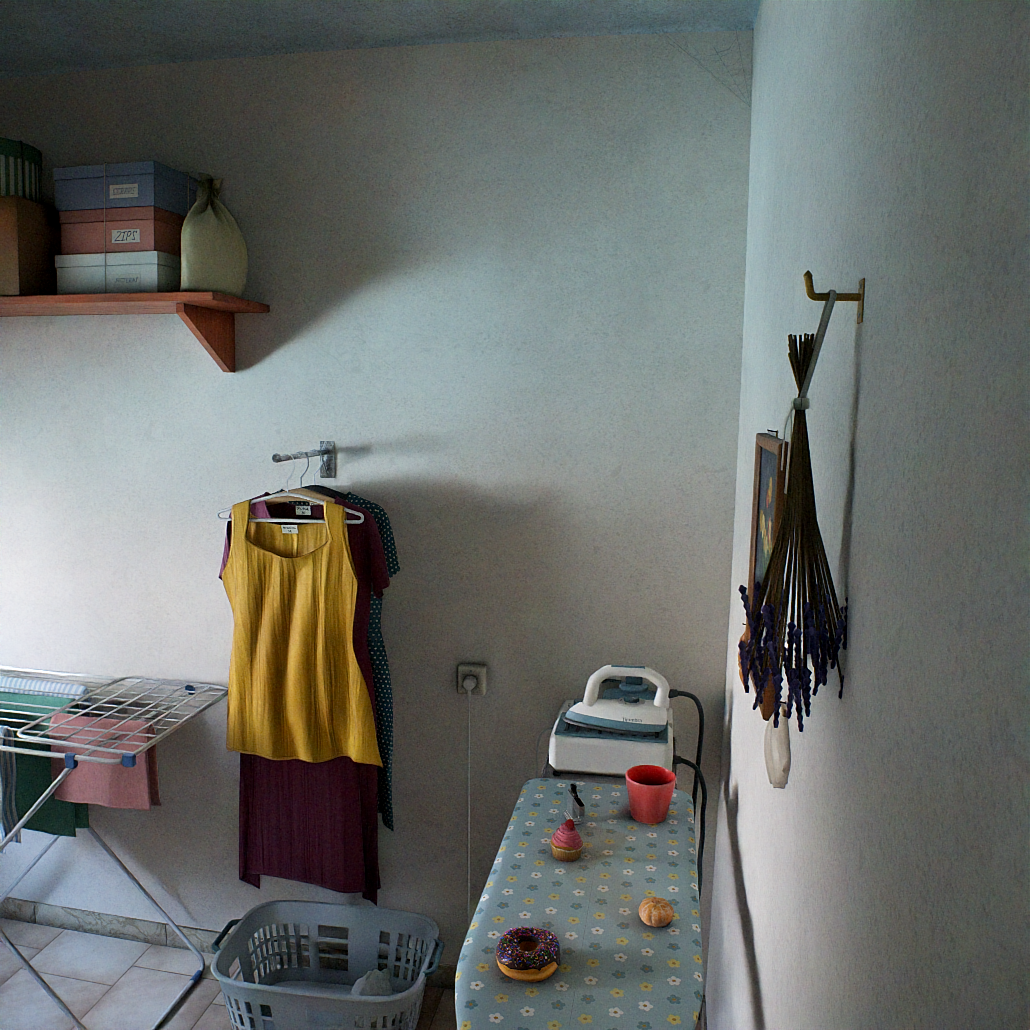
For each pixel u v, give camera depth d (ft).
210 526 8.311
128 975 8.504
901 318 2.309
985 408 1.671
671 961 4.530
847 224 3.059
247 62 7.674
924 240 2.110
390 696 7.858
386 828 8.404
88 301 7.098
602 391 7.517
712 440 7.412
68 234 7.353
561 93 7.254
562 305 7.481
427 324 7.702
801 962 3.318
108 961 8.705
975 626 1.680
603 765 6.815
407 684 8.171
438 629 8.049
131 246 7.242
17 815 7.405
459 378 7.715
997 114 1.628
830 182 3.409
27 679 8.902
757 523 5.345
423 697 8.161
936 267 2.009
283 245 7.834
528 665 7.945
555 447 7.649
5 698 7.947
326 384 7.932
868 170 2.740
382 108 7.524
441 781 8.240
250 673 7.400
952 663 1.803
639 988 4.310
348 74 7.536
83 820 8.130
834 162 3.331
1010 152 1.563
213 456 8.213
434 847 8.343
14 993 8.130
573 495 7.676
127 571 8.530
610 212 7.313
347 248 7.737
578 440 7.607
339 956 8.446
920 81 2.159
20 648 8.867
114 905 9.085
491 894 5.152
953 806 1.746
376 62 7.481
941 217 1.976
